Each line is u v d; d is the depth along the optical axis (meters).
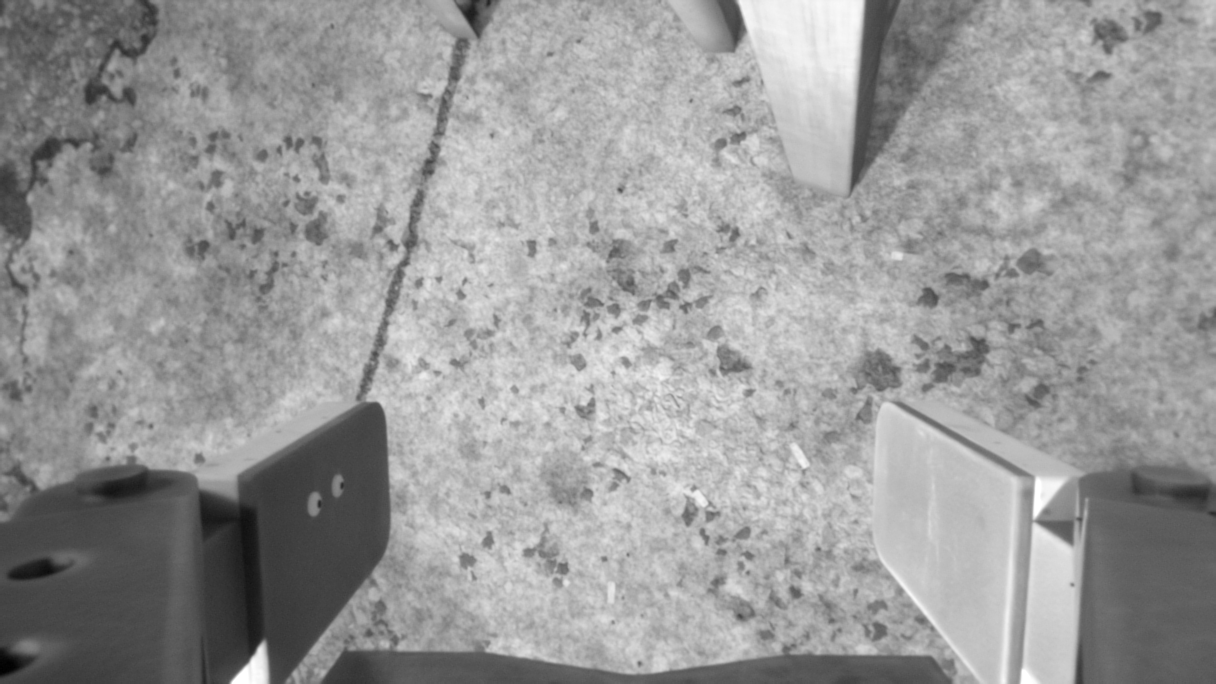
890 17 0.598
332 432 0.086
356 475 0.094
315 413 0.094
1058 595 0.063
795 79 0.436
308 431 0.084
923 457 0.088
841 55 0.370
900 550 0.095
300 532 0.078
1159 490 0.057
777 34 0.374
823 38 0.357
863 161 0.752
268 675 0.071
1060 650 0.063
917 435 0.089
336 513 0.087
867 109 0.539
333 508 0.087
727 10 0.757
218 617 0.065
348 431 0.091
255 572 0.069
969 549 0.076
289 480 0.075
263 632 0.070
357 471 0.094
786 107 0.505
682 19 0.750
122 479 0.059
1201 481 0.057
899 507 0.095
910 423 0.092
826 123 0.508
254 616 0.070
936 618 0.084
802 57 0.394
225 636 0.066
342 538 0.089
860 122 0.525
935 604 0.084
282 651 0.074
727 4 0.754
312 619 0.081
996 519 0.070
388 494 0.107
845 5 0.311
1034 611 0.067
